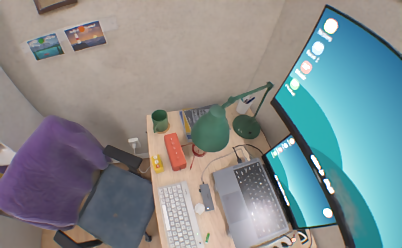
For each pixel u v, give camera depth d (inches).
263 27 23.56
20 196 13.54
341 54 8.21
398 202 4.30
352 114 8.31
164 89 30.89
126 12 17.10
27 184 14.93
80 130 26.00
